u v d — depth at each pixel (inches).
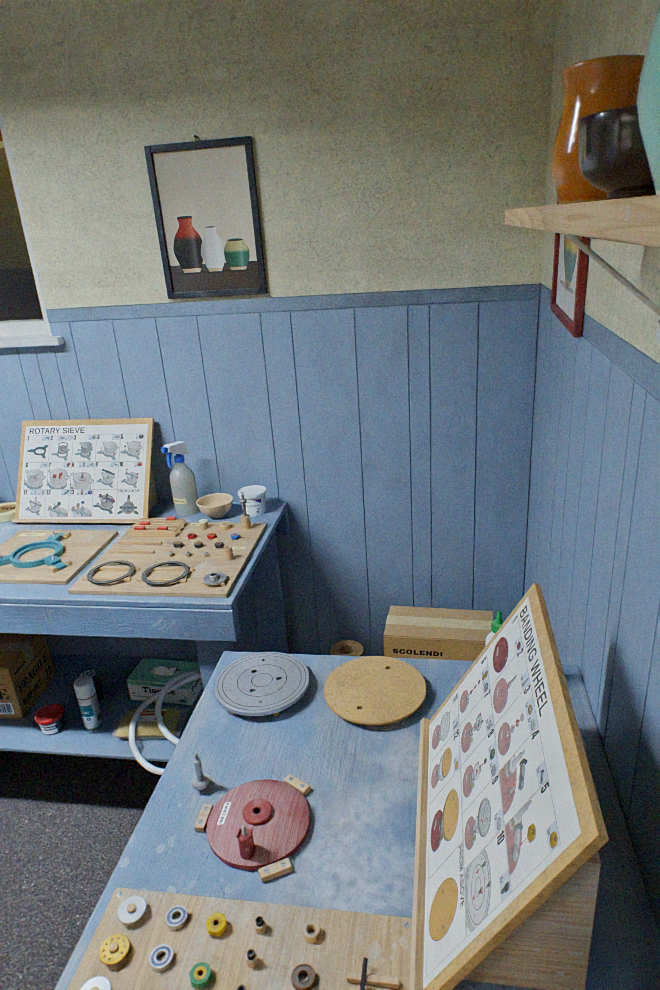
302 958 30.82
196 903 33.70
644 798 33.83
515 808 29.17
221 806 39.12
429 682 49.21
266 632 88.37
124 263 74.96
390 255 70.29
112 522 79.58
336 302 73.06
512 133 64.24
